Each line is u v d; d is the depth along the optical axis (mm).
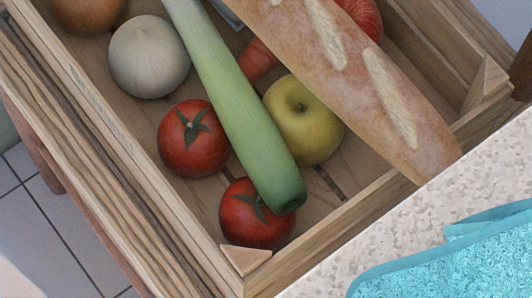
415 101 799
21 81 983
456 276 474
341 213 810
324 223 807
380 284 475
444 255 478
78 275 1382
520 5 1086
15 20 992
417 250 499
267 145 858
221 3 951
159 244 925
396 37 974
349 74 806
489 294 466
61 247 1396
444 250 479
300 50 819
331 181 942
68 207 1417
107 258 1391
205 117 902
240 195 875
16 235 1402
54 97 978
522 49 928
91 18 945
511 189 511
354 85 804
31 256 1392
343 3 932
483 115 857
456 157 795
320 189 932
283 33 825
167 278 914
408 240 501
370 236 502
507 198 509
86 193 946
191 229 835
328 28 820
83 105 942
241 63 948
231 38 988
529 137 521
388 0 947
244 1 842
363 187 933
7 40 999
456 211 506
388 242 500
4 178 1432
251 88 890
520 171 514
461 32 867
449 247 478
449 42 891
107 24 958
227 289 857
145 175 883
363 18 923
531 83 947
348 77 806
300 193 848
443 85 949
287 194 844
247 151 862
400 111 800
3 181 1431
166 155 902
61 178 1243
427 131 793
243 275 786
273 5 827
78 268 1386
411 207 507
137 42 911
